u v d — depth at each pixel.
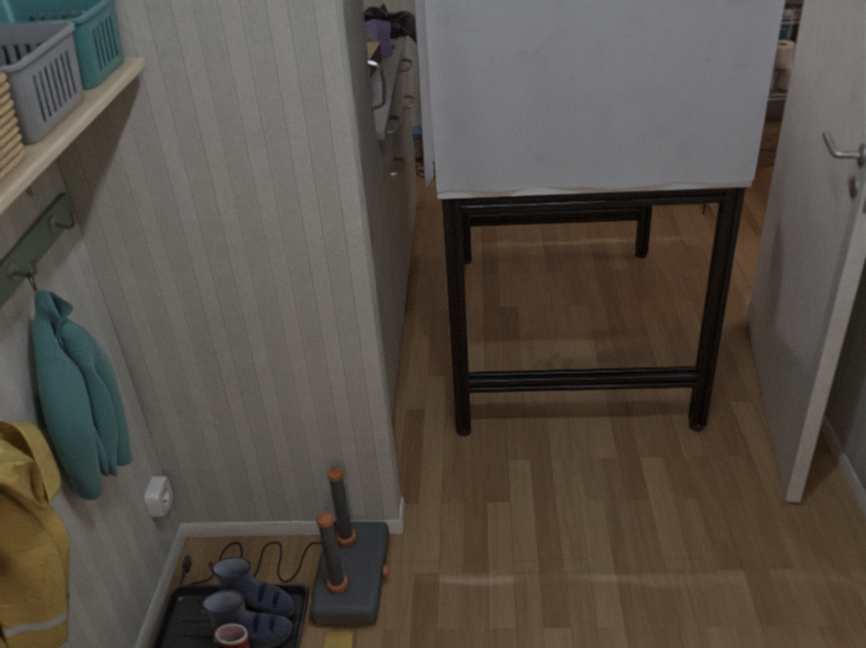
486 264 3.531
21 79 1.203
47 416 1.599
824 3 2.214
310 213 1.803
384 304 2.499
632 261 3.480
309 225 1.820
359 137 2.093
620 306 3.217
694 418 2.597
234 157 1.735
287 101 1.663
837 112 2.043
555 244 3.633
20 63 1.189
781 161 2.628
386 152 2.670
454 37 1.939
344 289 1.911
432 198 4.066
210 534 2.393
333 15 1.565
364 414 2.124
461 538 2.337
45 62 1.270
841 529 2.282
